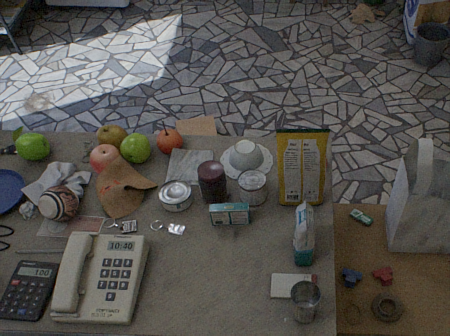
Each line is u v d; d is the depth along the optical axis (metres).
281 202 1.165
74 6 3.446
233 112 2.752
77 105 2.782
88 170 1.249
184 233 1.128
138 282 1.025
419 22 2.994
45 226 1.138
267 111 2.757
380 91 2.873
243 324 0.988
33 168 1.252
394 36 3.228
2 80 2.921
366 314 1.308
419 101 2.818
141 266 1.042
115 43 3.165
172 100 2.813
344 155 2.544
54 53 3.095
